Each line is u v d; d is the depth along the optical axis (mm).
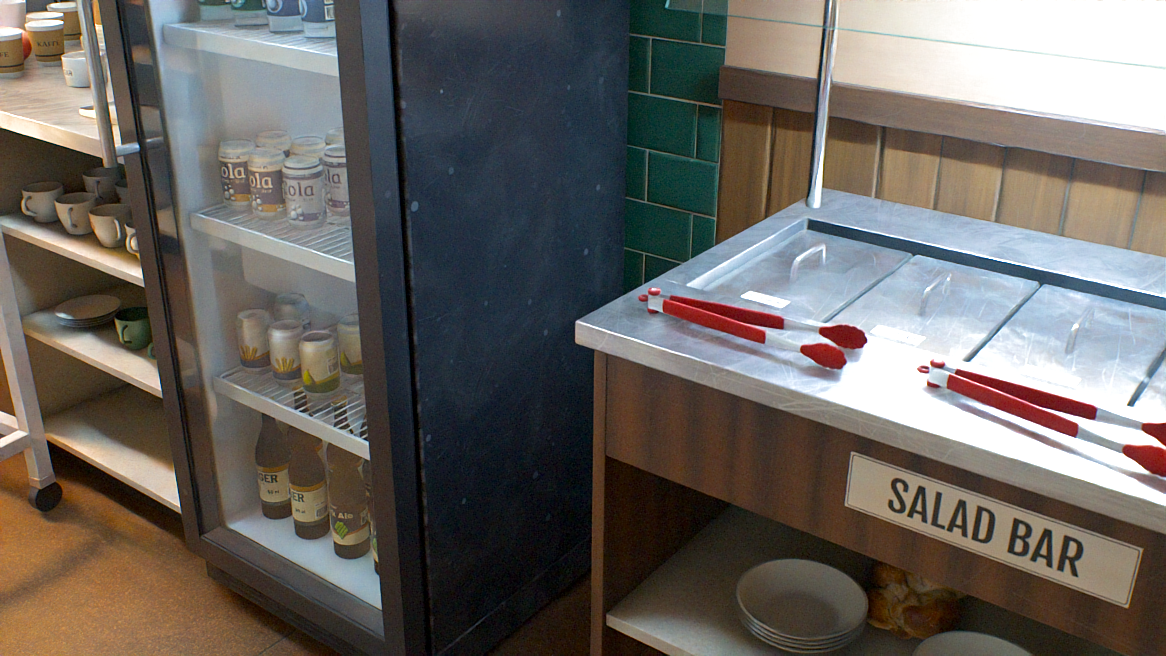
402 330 1695
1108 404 1203
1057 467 1086
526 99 1792
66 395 2751
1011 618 1601
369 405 1739
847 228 1712
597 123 1963
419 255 1684
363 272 1643
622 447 1464
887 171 1811
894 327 1413
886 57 1754
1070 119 1603
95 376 2802
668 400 1392
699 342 1334
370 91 1523
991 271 1600
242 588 2238
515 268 1880
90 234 2408
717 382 1287
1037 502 1146
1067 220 1669
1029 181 1683
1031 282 1552
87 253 2306
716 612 1607
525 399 1999
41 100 2302
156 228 1945
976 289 1527
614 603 1616
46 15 2711
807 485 1309
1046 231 1693
